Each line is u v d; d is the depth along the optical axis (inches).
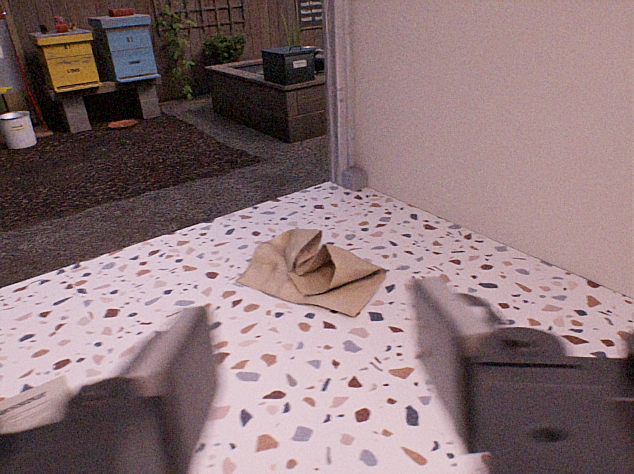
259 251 28.88
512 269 27.67
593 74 22.87
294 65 153.12
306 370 21.47
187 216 116.28
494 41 26.46
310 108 162.07
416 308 4.38
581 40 22.84
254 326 24.41
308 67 156.30
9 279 95.03
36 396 20.98
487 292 25.85
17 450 2.76
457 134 30.47
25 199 131.89
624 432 2.55
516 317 23.89
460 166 31.07
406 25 31.08
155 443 3.00
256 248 29.07
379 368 21.33
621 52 21.64
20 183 143.30
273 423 19.01
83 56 182.40
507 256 28.93
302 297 26.22
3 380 21.98
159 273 29.43
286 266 27.78
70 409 2.74
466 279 27.04
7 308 27.04
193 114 207.31
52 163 158.47
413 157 34.25
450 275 27.48
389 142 35.78
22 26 190.42
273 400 20.05
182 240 33.07
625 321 23.18
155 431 3.02
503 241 30.15
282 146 160.73
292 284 26.82
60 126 201.87
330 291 25.97
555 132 25.26
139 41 191.62
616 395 2.55
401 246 30.69
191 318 4.13
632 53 21.30
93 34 205.25
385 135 35.90
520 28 25.05
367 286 26.51
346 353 22.29
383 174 37.46
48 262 100.17
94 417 2.62
